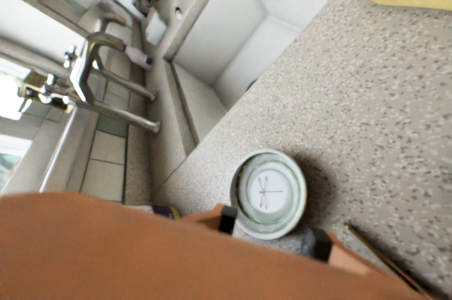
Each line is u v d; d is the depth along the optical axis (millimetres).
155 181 411
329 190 156
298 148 187
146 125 460
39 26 636
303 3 435
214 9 618
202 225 75
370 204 134
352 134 155
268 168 195
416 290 108
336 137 164
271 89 238
